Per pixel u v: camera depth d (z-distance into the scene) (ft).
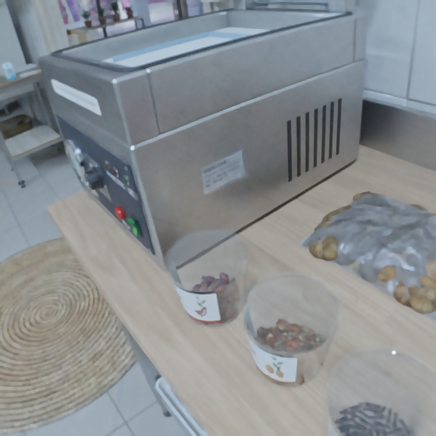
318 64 1.673
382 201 1.780
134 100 1.201
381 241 1.530
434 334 1.237
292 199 2.044
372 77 2.235
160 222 1.479
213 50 1.313
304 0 2.030
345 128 2.014
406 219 1.639
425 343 1.214
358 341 1.268
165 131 1.327
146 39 2.144
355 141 2.131
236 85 1.434
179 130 1.362
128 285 1.651
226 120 1.476
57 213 2.238
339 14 1.774
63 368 4.667
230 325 1.405
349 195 2.008
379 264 1.458
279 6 2.553
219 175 1.571
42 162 10.418
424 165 2.141
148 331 1.426
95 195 2.034
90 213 2.188
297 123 1.744
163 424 3.951
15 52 9.585
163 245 1.537
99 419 4.063
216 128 1.461
